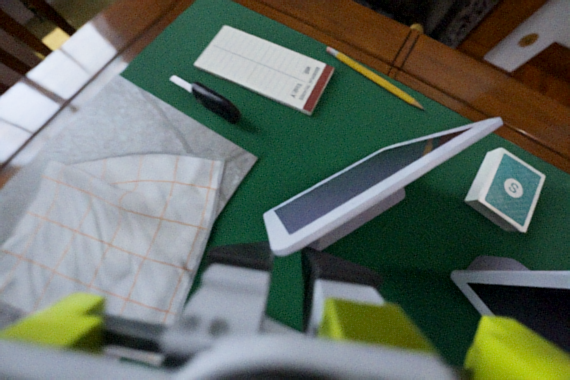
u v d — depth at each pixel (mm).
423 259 197
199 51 256
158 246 189
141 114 227
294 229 103
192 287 185
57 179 196
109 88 235
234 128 228
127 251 187
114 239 190
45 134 221
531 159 229
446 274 194
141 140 218
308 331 66
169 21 268
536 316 140
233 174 211
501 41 938
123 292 179
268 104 237
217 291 57
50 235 189
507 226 199
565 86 1221
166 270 184
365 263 195
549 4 784
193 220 197
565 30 817
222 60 245
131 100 231
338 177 182
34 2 379
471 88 253
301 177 215
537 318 140
